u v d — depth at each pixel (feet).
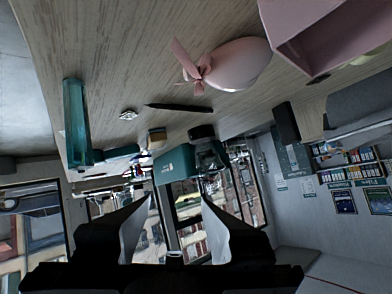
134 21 0.553
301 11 0.269
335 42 0.422
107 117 1.199
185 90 1.103
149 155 2.687
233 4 0.571
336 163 15.950
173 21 0.589
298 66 0.390
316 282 13.890
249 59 0.676
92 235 0.364
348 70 1.301
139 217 0.506
